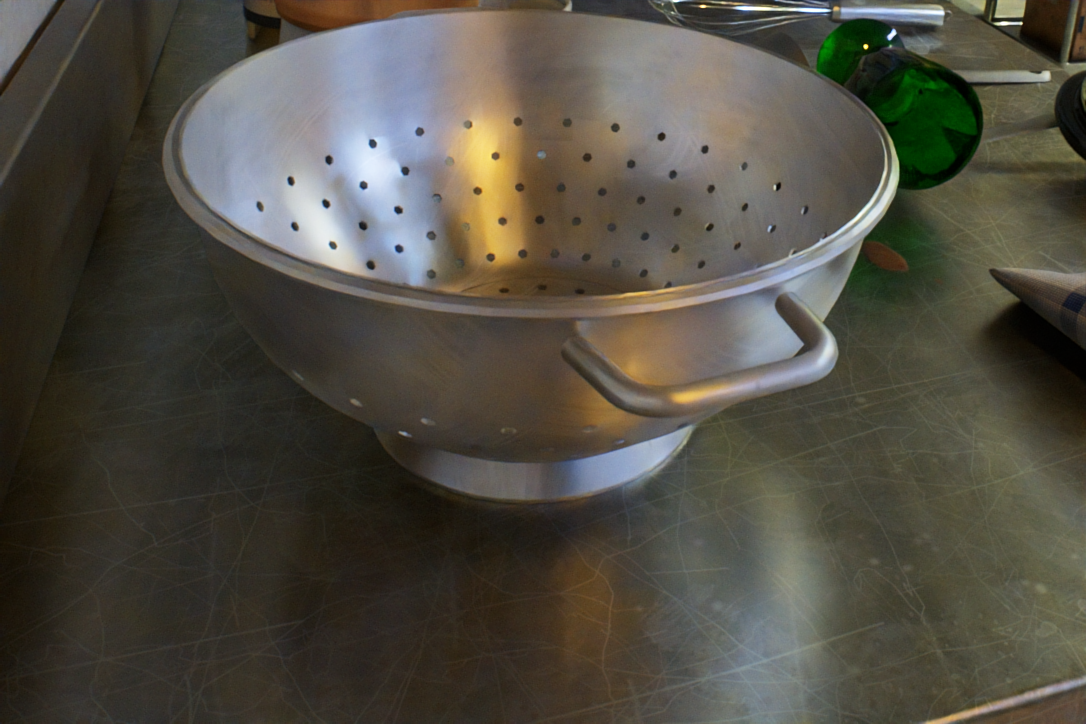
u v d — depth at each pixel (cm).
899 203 64.4
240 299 33.0
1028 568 38.0
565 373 30.8
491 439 32.4
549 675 32.0
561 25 53.2
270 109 44.1
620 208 51.9
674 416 27.6
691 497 39.7
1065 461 43.7
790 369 29.1
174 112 65.5
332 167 47.0
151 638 31.5
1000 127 73.0
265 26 69.1
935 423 45.2
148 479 37.4
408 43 50.2
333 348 31.1
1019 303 55.0
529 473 38.6
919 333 51.5
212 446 39.3
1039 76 87.8
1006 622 35.6
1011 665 34.0
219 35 78.5
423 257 48.1
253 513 36.6
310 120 46.3
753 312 32.9
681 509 39.1
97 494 36.5
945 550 38.5
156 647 31.2
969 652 34.3
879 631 34.8
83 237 48.6
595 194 52.3
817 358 29.7
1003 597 36.6
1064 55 323.3
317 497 37.6
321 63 46.8
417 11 53.6
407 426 32.5
